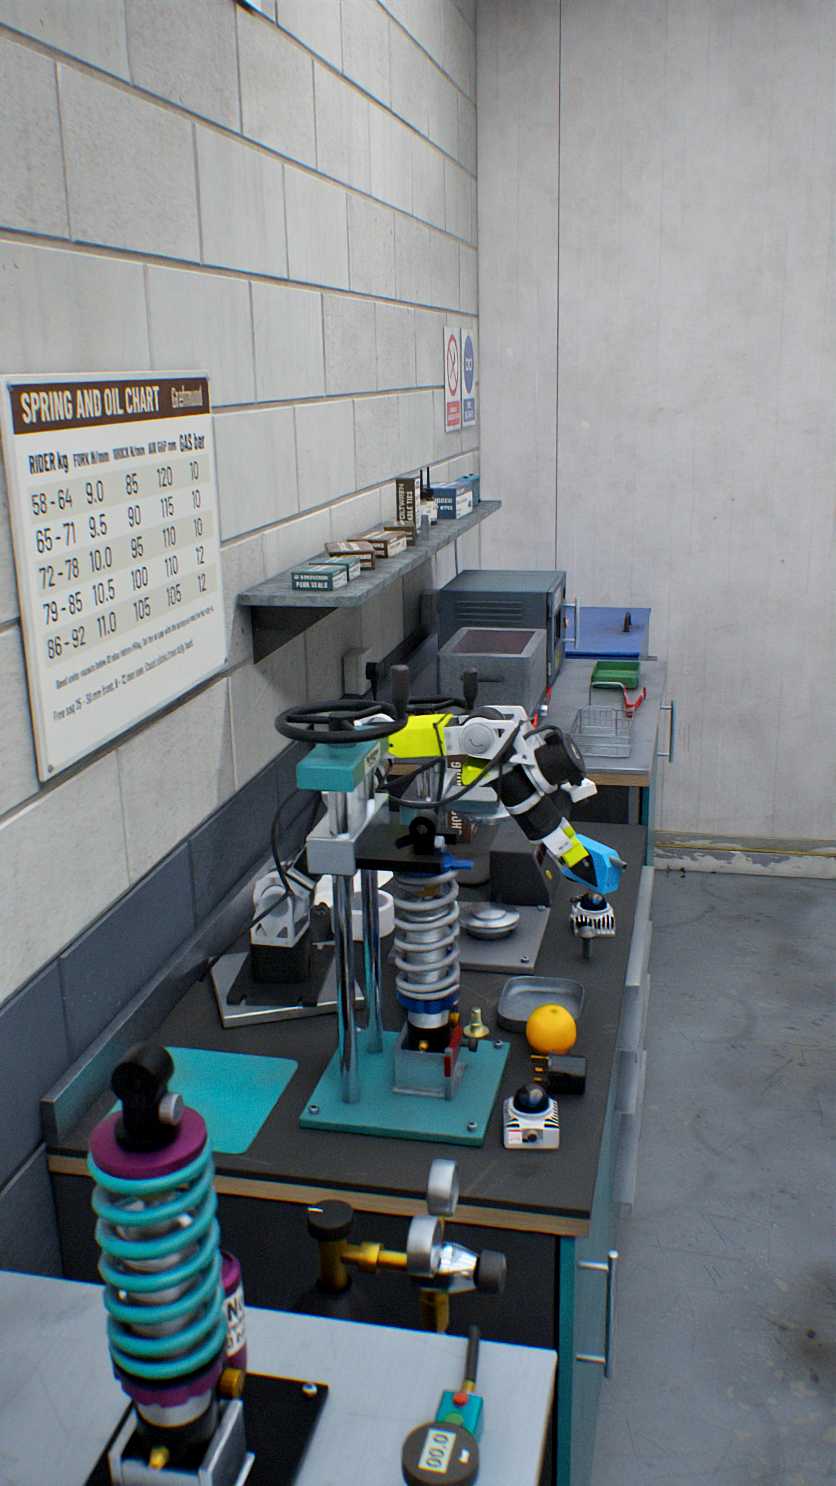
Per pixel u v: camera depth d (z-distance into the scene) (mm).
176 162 1737
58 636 1451
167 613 1744
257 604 2026
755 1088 3035
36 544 1394
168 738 1798
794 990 3502
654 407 3960
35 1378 1007
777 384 3864
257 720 2159
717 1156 2779
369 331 2746
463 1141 1467
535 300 3945
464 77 3626
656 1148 2813
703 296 3838
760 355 3851
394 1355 1024
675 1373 2182
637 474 4030
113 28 1540
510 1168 1426
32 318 1389
